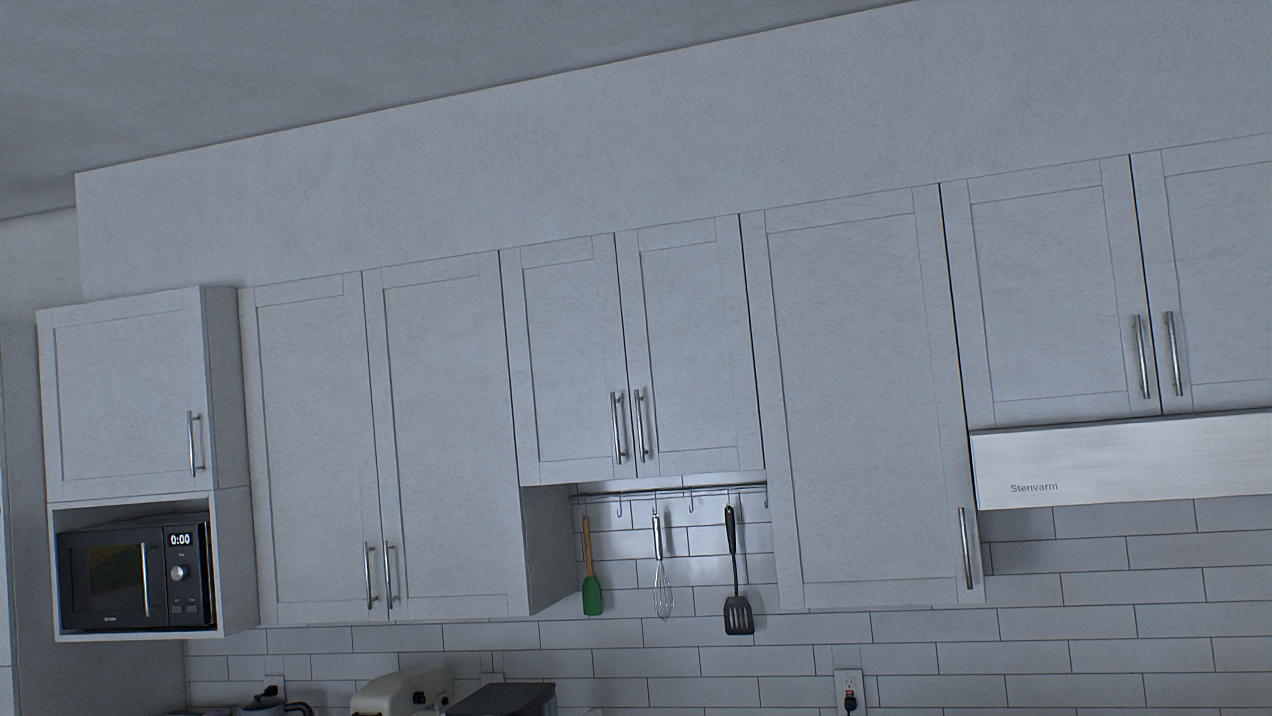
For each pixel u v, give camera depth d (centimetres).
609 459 244.4
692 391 239.4
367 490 264.9
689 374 239.8
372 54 229.1
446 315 260.2
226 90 243.3
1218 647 232.0
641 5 215.7
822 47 233.5
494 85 258.1
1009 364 217.8
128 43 210.1
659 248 242.1
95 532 274.7
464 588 256.3
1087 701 240.1
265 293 276.6
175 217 289.4
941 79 225.1
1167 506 236.1
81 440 278.2
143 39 208.8
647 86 246.4
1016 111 220.0
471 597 254.7
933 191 222.9
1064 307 214.8
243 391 277.9
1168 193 209.3
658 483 274.5
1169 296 207.8
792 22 234.0
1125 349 210.1
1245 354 204.1
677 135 243.7
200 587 263.5
